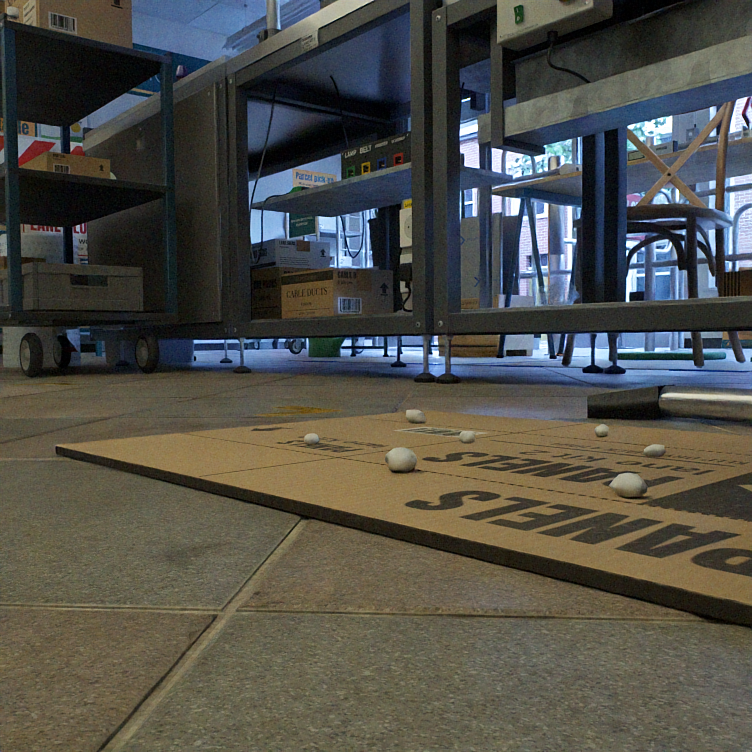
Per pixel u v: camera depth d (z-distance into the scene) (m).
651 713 0.192
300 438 0.674
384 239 2.642
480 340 3.976
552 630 0.248
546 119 1.462
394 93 2.414
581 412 0.973
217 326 2.336
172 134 2.294
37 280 2.110
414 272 1.680
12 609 0.273
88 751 0.179
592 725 0.187
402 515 0.375
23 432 0.814
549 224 4.007
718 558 0.297
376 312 2.181
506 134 1.536
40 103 2.640
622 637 0.241
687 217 2.264
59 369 2.753
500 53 1.533
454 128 1.609
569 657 0.227
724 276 1.545
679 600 0.264
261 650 0.234
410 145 1.855
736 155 2.935
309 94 2.370
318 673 0.218
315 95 2.384
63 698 0.204
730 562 0.291
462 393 1.332
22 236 3.009
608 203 1.989
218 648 0.236
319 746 0.178
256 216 8.545
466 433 0.630
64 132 2.916
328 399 1.228
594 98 1.383
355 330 1.844
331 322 1.913
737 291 1.530
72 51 2.172
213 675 0.217
